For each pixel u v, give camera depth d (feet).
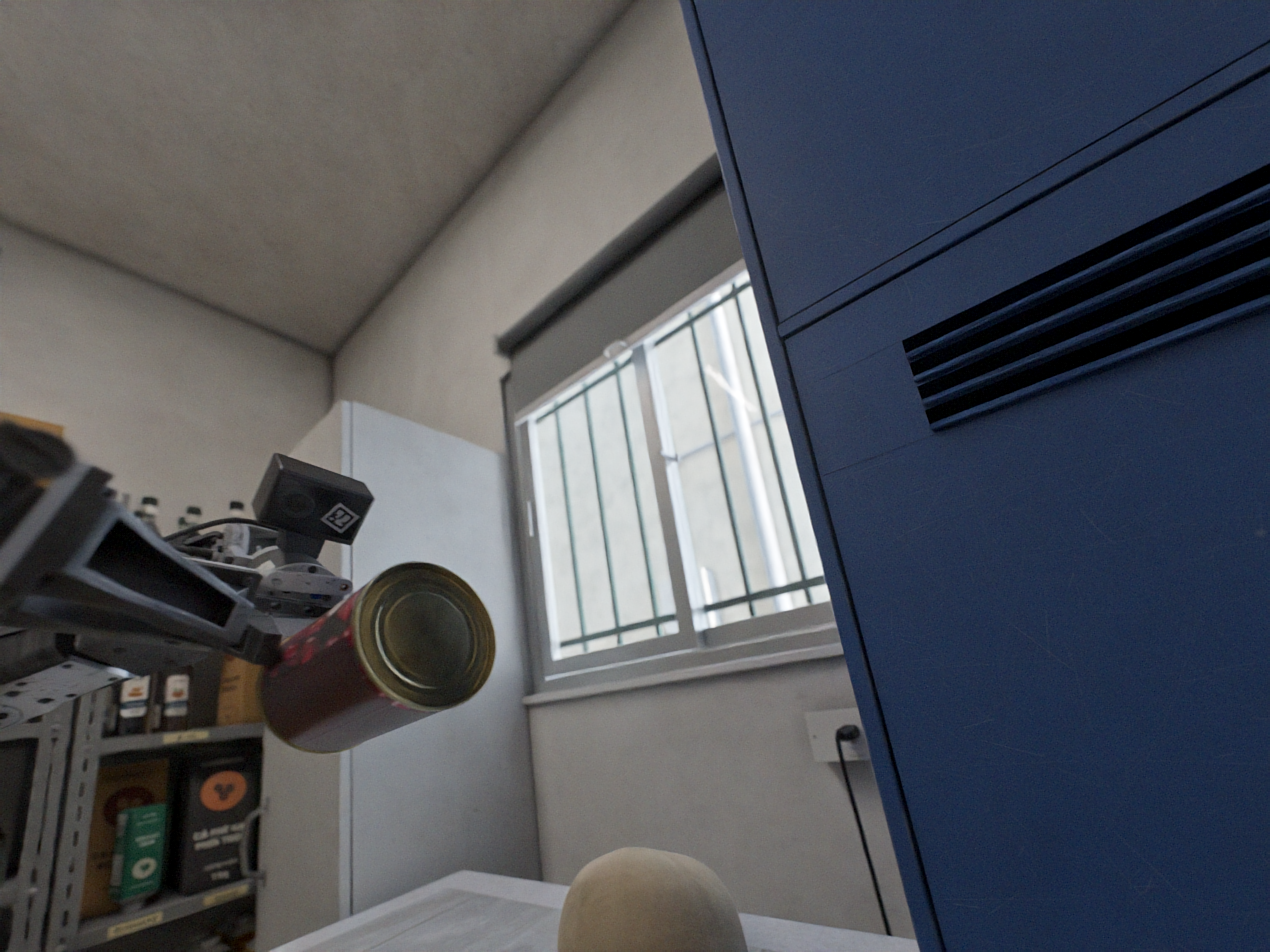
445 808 3.137
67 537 0.495
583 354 3.844
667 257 3.423
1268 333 0.742
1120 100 0.880
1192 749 0.741
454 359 5.159
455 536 3.757
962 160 1.026
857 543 1.068
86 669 1.209
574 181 4.254
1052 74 0.947
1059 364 1.534
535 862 3.543
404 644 0.744
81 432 4.981
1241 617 0.726
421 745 3.124
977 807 0.890
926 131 1.077
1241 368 0.754
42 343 4.932
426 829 3.010
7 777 4.072
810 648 2.534
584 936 1.444
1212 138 0.802
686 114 3.543
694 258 3.275
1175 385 0.796
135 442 5.293
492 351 4.386
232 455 5.977
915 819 0.946
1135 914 0.757
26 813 4.090
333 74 4.228
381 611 0.737
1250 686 0.714
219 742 5.174
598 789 3.335
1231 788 0.714
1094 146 0.890
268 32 3.925
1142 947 0.749
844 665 2.466
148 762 4.238
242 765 4.413
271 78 4.197
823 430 1.142
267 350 6.634
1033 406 0.906
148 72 4.052
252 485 6.060
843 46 1.221
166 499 5.369
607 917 1.430
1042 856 0.829
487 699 3.594
